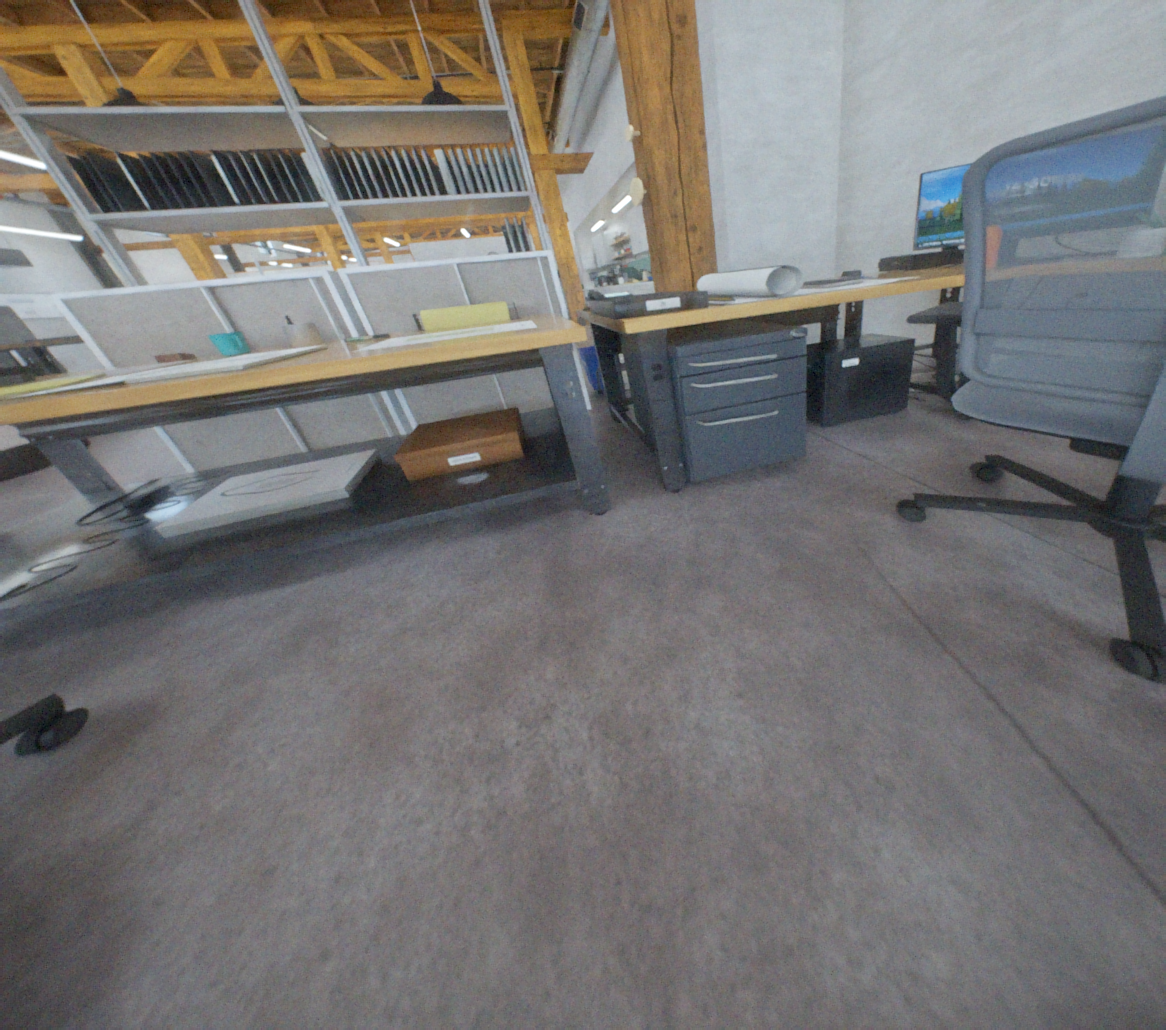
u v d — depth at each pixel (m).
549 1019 0.327
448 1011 0.336
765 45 2.121
